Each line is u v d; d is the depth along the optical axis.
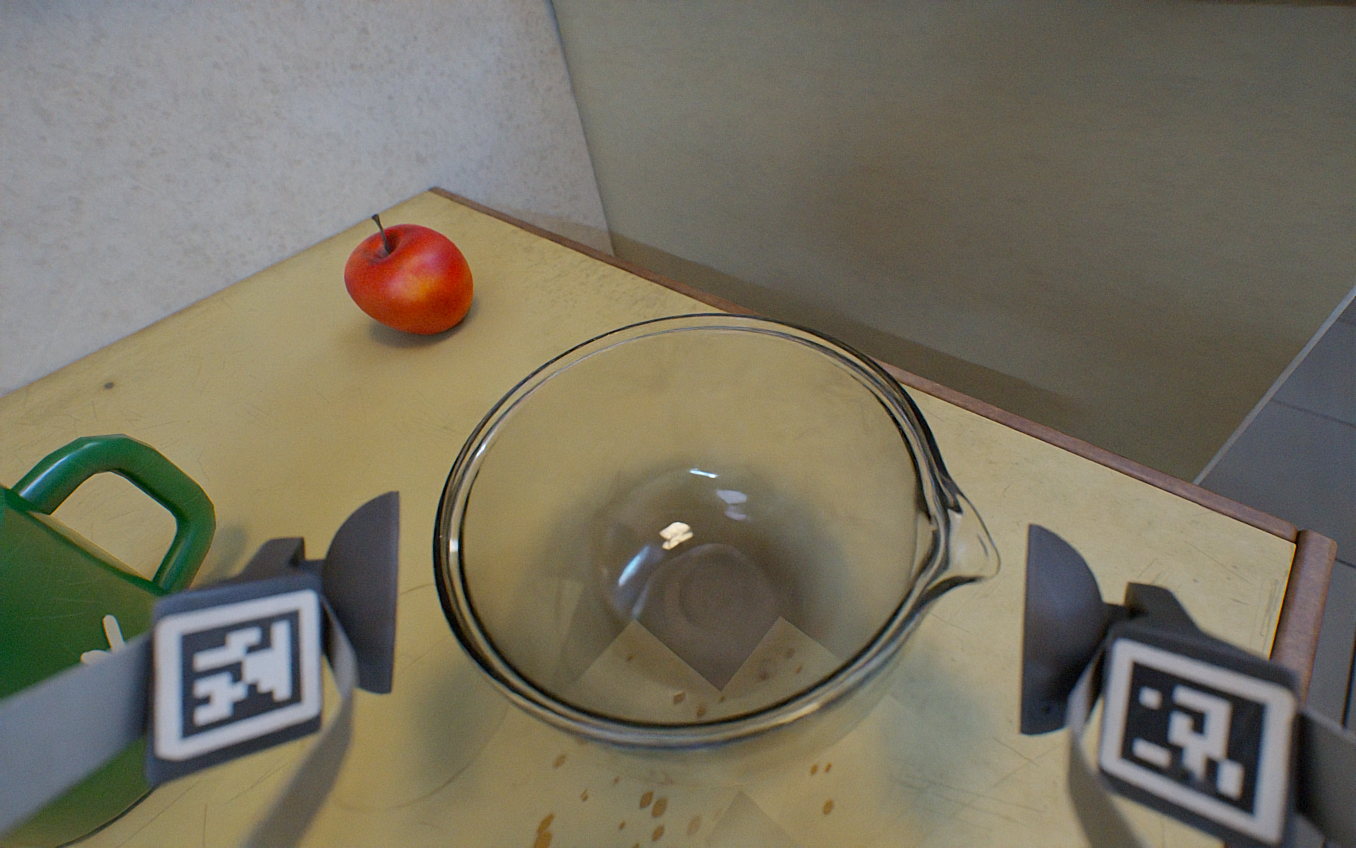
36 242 0.348
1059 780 0.159
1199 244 0.312
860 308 0.496
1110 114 0.304
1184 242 0.316
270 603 0.085
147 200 0.376
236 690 0.081
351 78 0.432
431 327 0.329
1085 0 0.284
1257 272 0.303
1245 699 0.074
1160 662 0.081
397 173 0.483
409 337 0.349
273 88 0.401
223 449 0.299
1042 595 0.101
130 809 0.184
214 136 0.388
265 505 0.268
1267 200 0.284
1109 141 0.311
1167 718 0.079
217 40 0.370
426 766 0.182
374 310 0.315
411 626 0.216
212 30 0.367
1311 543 0.194
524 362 0.317
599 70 0.531
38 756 0.062
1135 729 0.081
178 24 0.355
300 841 0.056
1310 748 0.070
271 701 0.083
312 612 0.088
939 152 0.374
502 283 0.378
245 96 0.391
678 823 0.163
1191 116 0.284
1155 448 0.398
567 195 0.618
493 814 0.171
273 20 0.386
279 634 0.085
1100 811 0.058
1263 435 1.084
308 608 0.088
